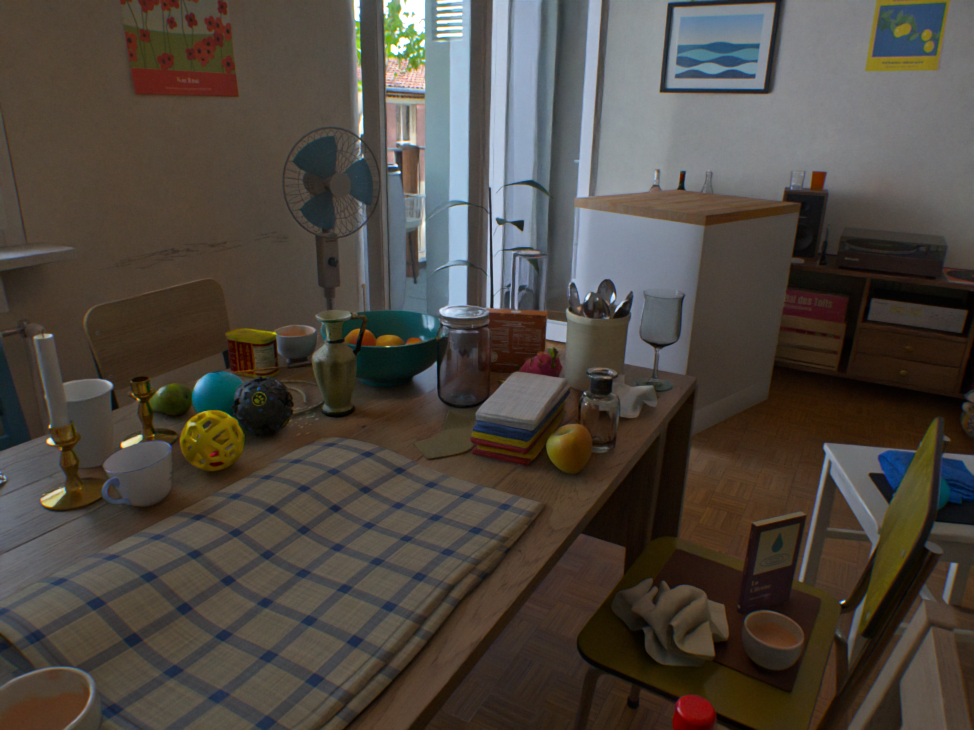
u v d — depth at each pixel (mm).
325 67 2727
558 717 1536
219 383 1143
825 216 3556
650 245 2751
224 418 1047
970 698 1604
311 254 2857
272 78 2511
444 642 705
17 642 636
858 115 3357
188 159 2273
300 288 2838
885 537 1026
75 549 837
